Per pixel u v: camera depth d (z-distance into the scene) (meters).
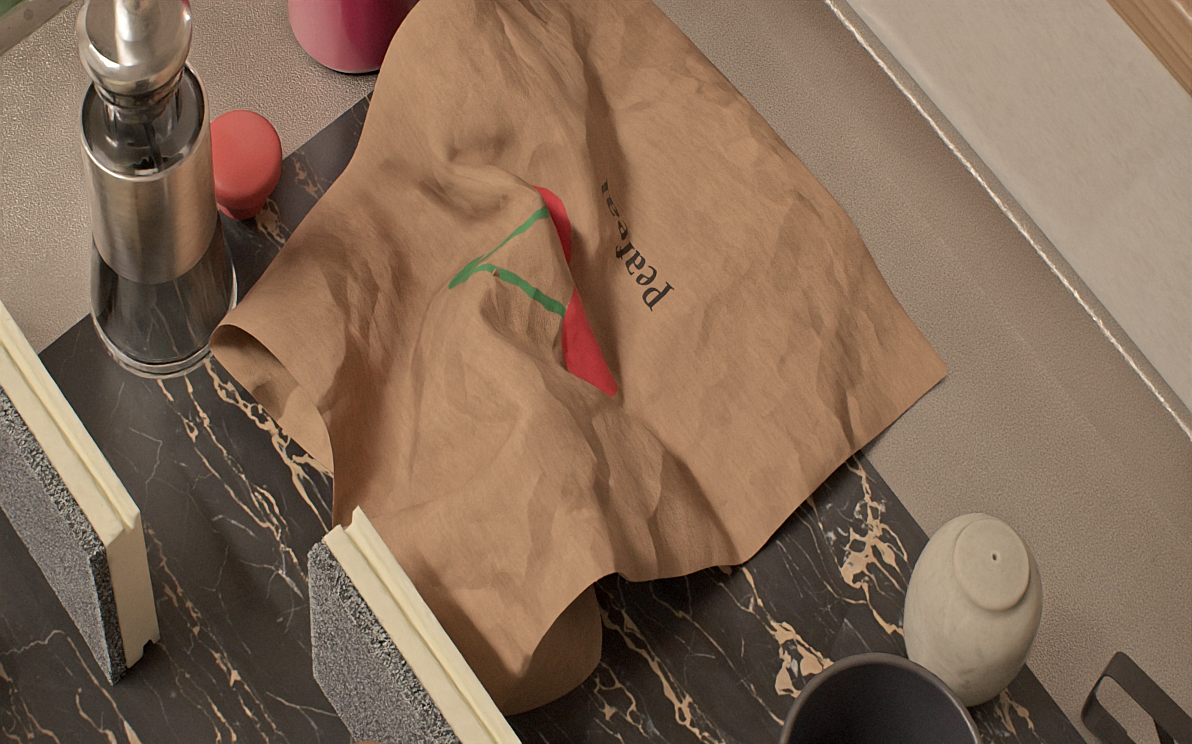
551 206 0.968
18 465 0.829
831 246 0.993
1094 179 0.917
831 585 0.925
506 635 0.843
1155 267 0.907
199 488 0.918
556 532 0.835
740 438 0.943
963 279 1.008
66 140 0.997
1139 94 0.868
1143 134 0.877
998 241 0.980
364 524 0.815
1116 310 0.943
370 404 0.933
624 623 0.908
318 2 0.994
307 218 0.975
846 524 0.939
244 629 0.890
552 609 0.827
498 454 0.855
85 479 0.812
